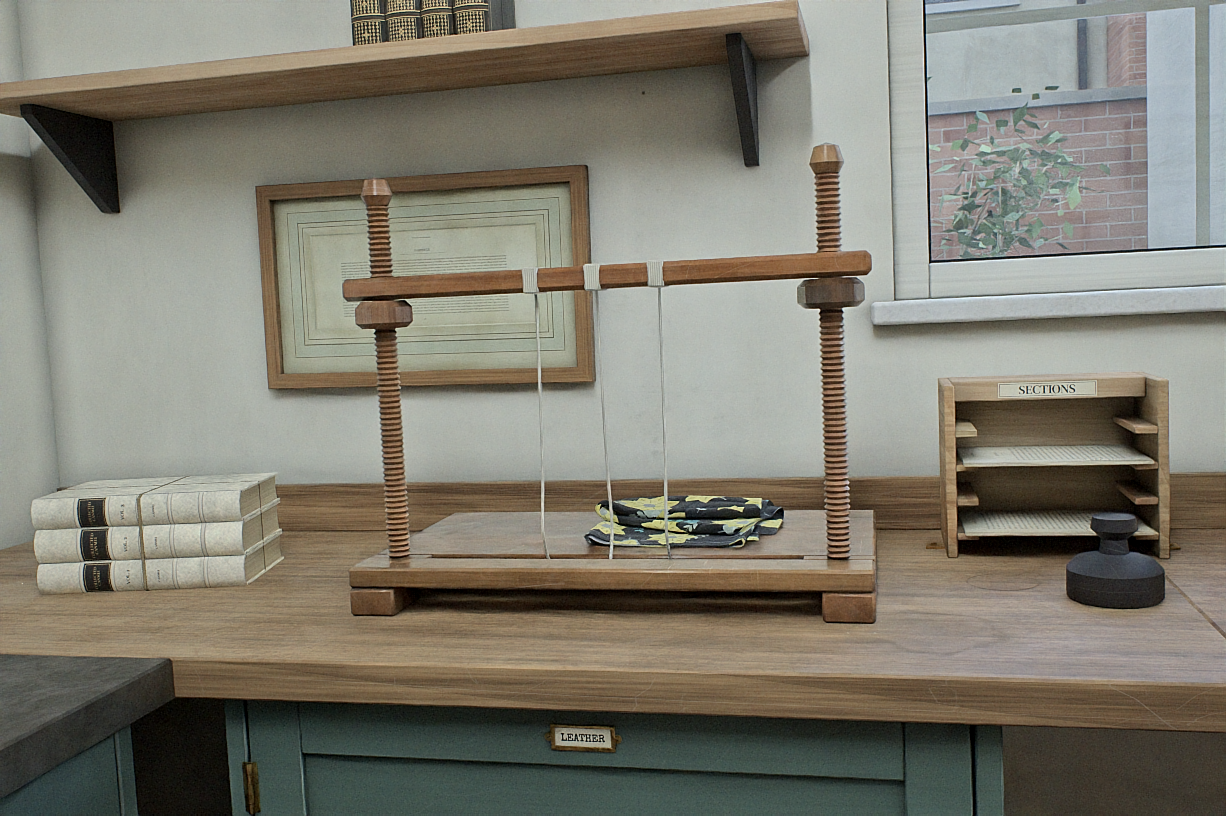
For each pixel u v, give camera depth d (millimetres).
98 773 1046
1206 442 1479
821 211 1128
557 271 1184
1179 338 1474
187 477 1528
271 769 1131
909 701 956
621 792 1060
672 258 1610
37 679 1061
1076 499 1444
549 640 1106
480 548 1293
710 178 1588
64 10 1786
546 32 1398
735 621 1140
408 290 1221
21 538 1780
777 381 1593
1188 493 1455
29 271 1812
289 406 1763
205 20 1734
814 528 1315
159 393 1811
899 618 1123
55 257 1830
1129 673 935
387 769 1111
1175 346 1476
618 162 1615
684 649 1056
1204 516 1454
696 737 1031
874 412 1568
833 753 1005
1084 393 1366
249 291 1760
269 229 1720
